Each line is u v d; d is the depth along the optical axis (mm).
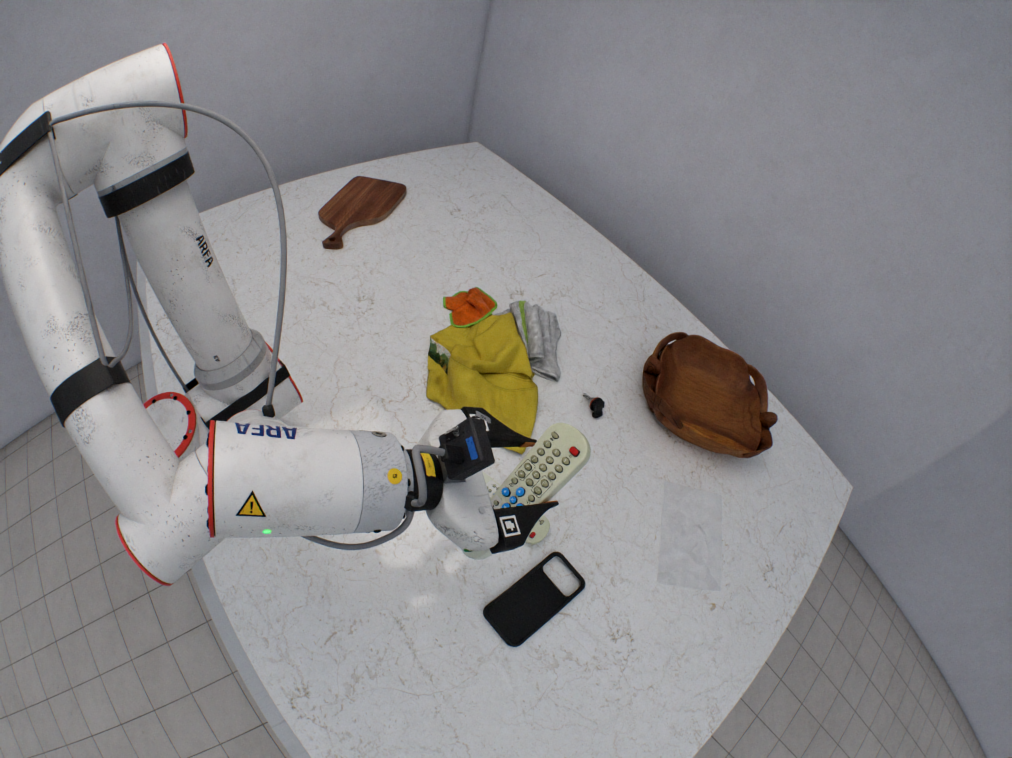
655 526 712
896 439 872
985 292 540
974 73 339
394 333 856
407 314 895
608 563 656
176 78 234
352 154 1538
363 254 985
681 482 779
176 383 666
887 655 1235
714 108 938
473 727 458
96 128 194
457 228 1120
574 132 1371
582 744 461
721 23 772
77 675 619
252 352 467
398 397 768
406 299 921
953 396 687
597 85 1189
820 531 762
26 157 145
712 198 1091
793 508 788
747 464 838
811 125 752
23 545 770
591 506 715
